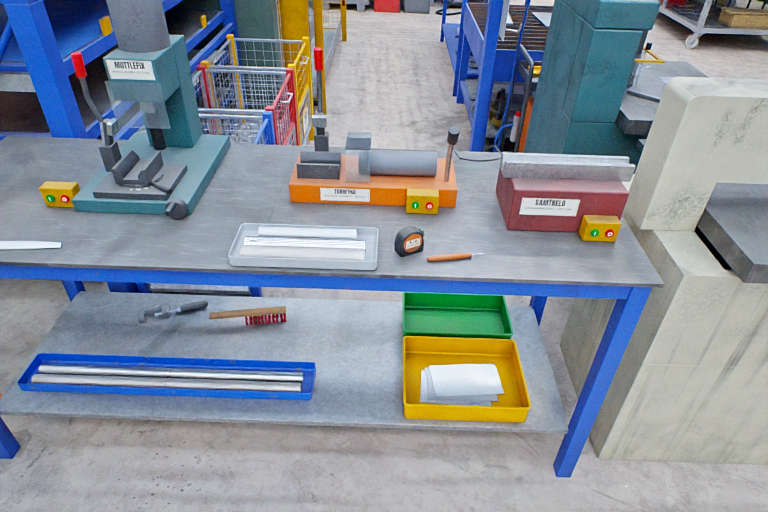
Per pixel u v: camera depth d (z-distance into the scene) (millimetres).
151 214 1473
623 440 1824
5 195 1532
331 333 2050
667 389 1660
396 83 4987
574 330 2163
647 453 1867
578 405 1651
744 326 1493
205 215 1477
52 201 1470
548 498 1774
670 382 1640
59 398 1774
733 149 1398
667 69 2592
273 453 1879
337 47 5868
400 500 1754
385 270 1303
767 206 1523
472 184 1660
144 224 1433
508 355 1976
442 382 1861
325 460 1862
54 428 1934
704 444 1829
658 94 2304
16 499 1721
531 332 2085
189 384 1788
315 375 1882
